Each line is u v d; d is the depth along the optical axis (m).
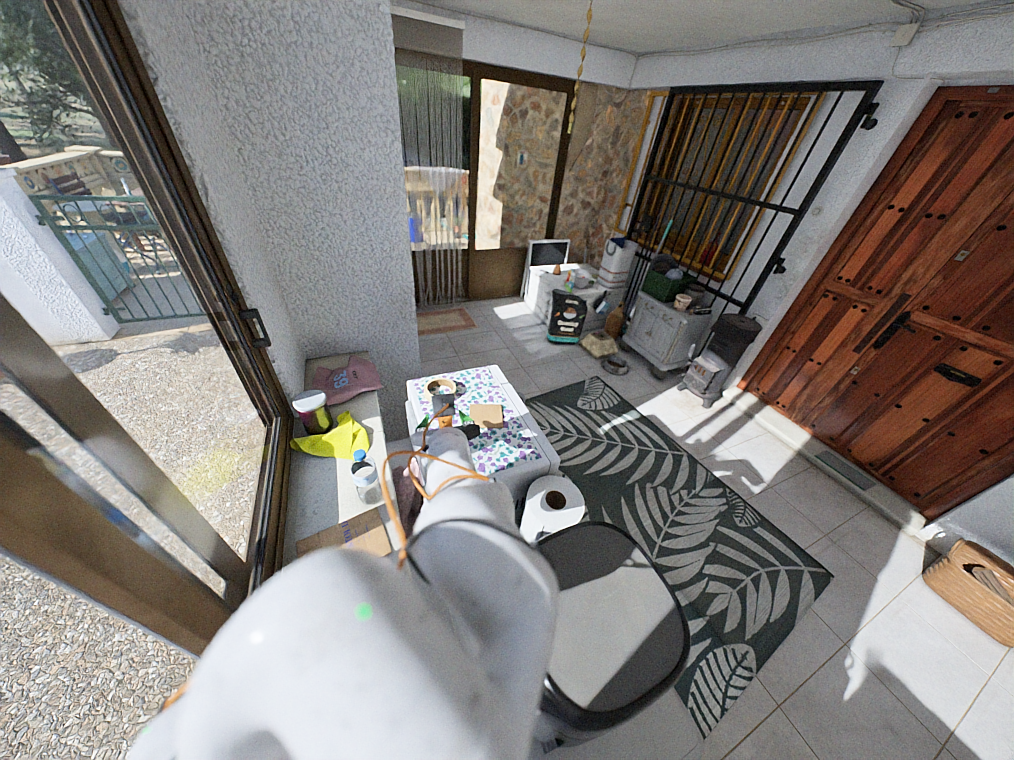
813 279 2.284
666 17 2.045
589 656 0.495
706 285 2.738
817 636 1.491
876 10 1.624
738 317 2.461
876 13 1.656
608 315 3.390
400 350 1.429
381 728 0.154
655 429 2.450
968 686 1.398
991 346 1.700
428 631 0.188
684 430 2.478
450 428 0.602
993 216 1.628
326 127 0.916
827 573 1.718
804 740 1.223
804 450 2.367
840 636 1.500
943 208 1.750
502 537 0.272
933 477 1.952
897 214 1.899
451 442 0.540
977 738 1.271
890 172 1.881
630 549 0.630
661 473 2.133
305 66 0.833
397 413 1.634
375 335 1.339
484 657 0.243
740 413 2.700
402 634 0.177
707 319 2.695
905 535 1.946
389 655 0.168
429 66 2.436
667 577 1.628
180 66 0.632
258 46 0.785
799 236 2.205
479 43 2.495
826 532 1.912
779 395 2.628
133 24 0.515
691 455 2.280
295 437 0.977
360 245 1.125
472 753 0.163
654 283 2.832
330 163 0.965
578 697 0.458
